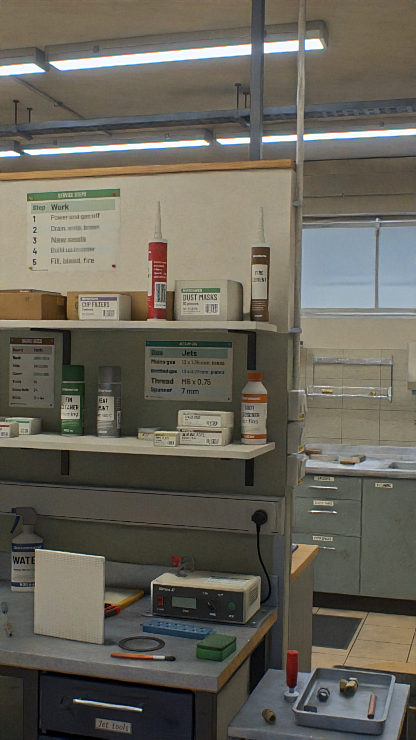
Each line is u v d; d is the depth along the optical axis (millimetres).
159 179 2592
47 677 2077
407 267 6063
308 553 2942
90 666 2012
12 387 2729
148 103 4748
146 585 2590
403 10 3410
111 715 2032
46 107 4853
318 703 2066
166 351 2586
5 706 2751
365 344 6034
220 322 2293
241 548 2530
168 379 2585
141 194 2608
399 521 5381
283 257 2489
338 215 6139
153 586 2355
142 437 2473
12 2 3396
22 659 2061
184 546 2579
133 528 2624
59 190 2683
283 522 2481
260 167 2496
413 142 5492
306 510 5543
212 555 2555
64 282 2681
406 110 4262
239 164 2513
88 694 2048
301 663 2883
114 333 2636
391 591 5397
